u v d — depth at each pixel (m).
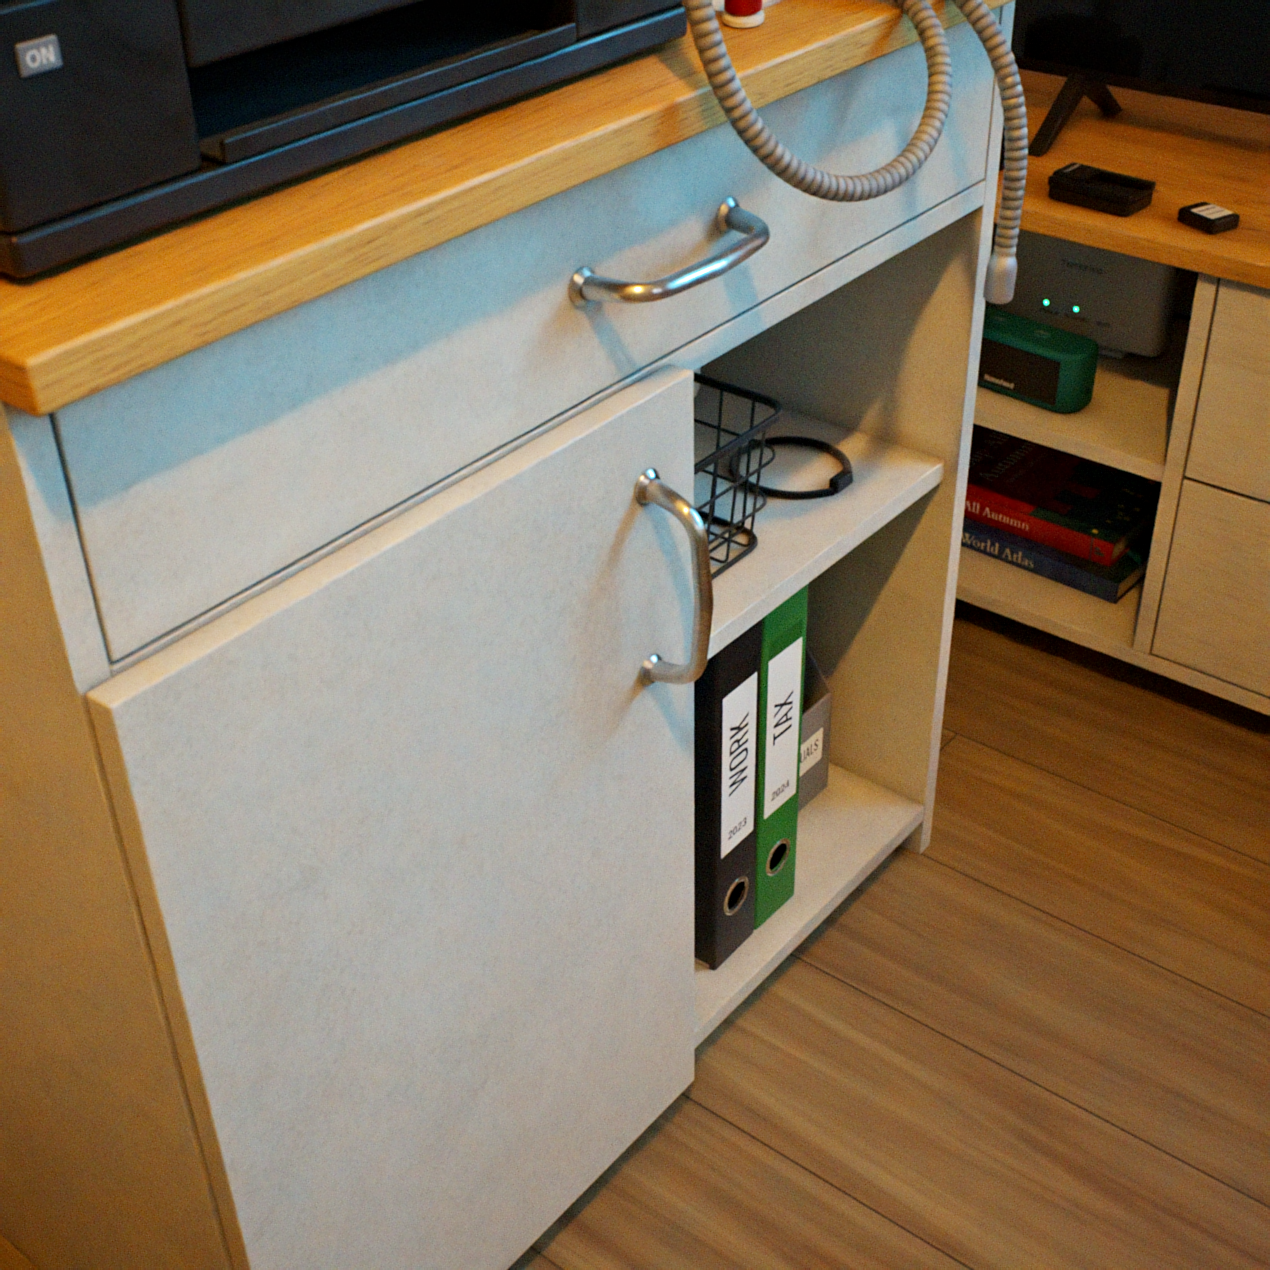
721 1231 1.223
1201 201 1.547
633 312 0.920
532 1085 1.087
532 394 0.875
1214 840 1.563
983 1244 1.209
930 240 1.248
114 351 0.624
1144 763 1.660
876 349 1.325
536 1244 1.217
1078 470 1.900
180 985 0.788
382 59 0.811
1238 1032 1.369
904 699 1.478
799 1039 1.374
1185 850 1.553
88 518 0.678
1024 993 1.410
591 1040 1.130
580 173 0.798
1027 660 1.809
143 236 0.694
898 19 0.973
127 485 0.688
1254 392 1.491
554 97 0.842
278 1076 0.871
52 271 0.665
